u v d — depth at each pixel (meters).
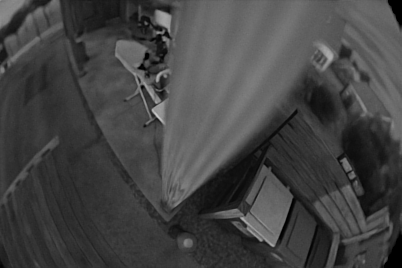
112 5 3.565
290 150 1.036
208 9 0.081
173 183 0.419
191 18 0.095
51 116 1.640
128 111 2.086
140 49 1.565
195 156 0.214
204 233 1.443
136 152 1.784
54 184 1.193
